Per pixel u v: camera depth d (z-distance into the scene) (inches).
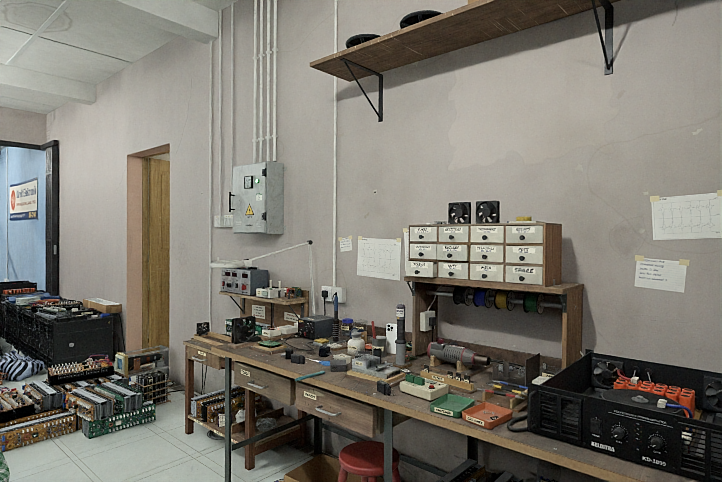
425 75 92.63
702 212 62.65
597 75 71.42
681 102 64.24
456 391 65.28
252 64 132.05
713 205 61.85
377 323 101.17
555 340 75.76
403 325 77.11
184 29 138.08
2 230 344.65
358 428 66.71
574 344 69.53
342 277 108.28
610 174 70.24
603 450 46.56
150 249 197.93
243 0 134.96
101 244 210.72
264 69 128.27
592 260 71.97
